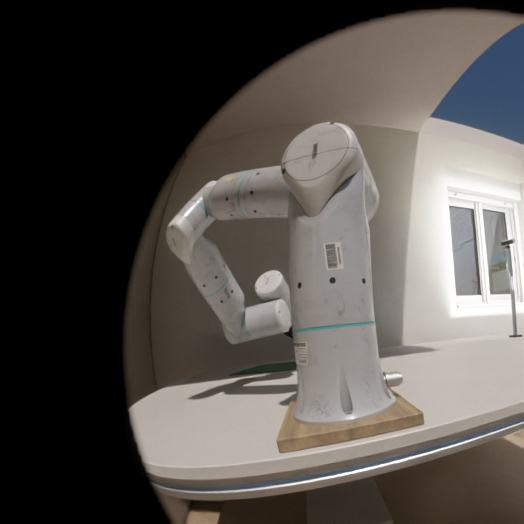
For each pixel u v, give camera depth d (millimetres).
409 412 350
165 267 961
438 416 379
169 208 872
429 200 1819
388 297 1730
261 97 816
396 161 1675
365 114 1406
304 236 302
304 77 834
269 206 376
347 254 325
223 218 386
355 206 327
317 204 295
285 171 278
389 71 1018
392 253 1722
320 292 311
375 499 943
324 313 314
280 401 493
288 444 268
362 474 310
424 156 1771
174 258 998
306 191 286
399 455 341
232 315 582
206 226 399
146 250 706
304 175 282
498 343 1324
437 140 1809
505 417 400
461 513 1041
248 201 360
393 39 722
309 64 722
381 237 1678
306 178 282
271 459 248
